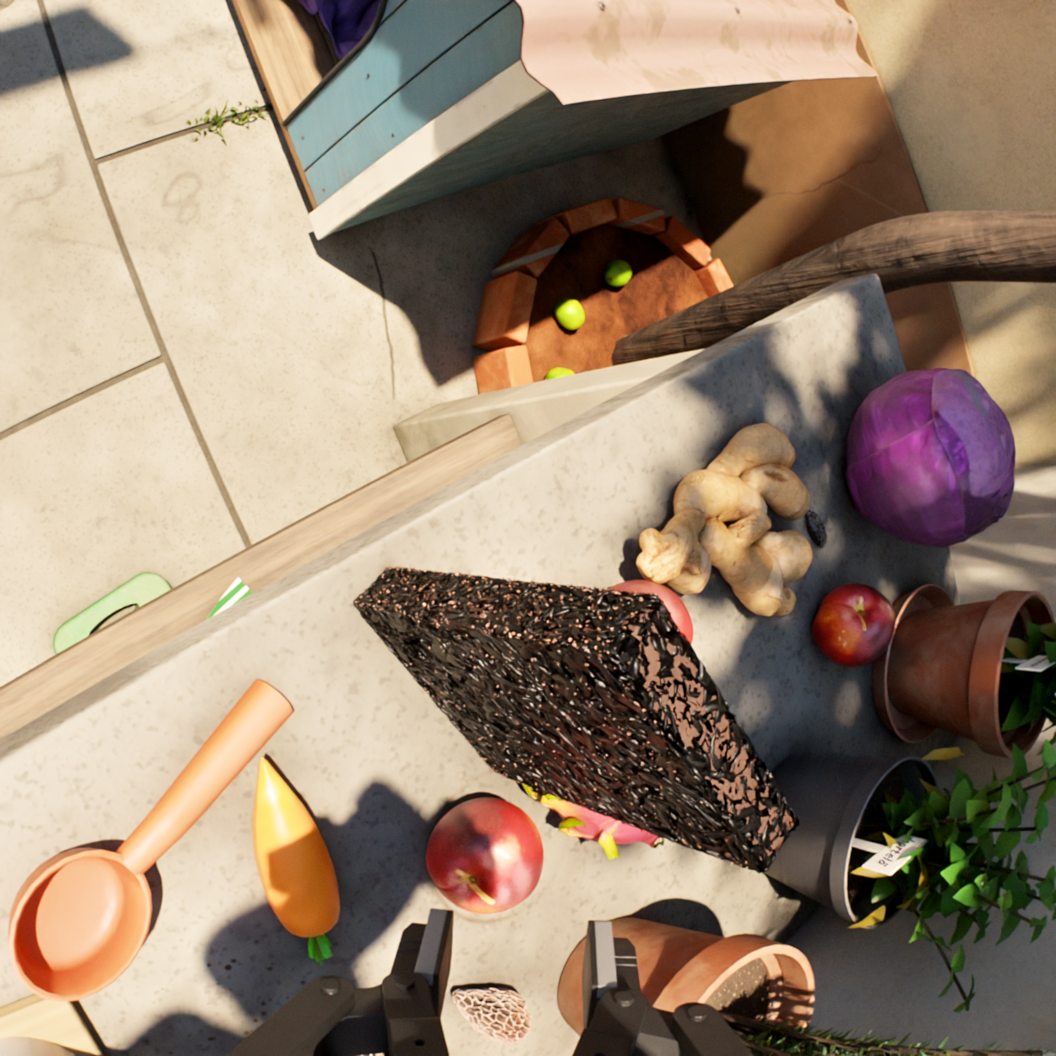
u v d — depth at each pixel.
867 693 0.800
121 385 1.207
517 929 0.576
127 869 0.405
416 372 1.482
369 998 0.206
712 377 0.670
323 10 1.239
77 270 1.159
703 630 0.668
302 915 0.450
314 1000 0.196
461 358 1.531
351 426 1.419
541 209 1.621
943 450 0.648
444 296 1.509
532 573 0.578
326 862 0.459
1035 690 0.686
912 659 0.777
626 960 0.232
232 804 0.467
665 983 0.515
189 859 0.452
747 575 0.648
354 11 1.279
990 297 1.419
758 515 0.640
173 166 1.230
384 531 0.536
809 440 0.739
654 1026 0.201
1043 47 1.098
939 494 0.658
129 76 1.176
